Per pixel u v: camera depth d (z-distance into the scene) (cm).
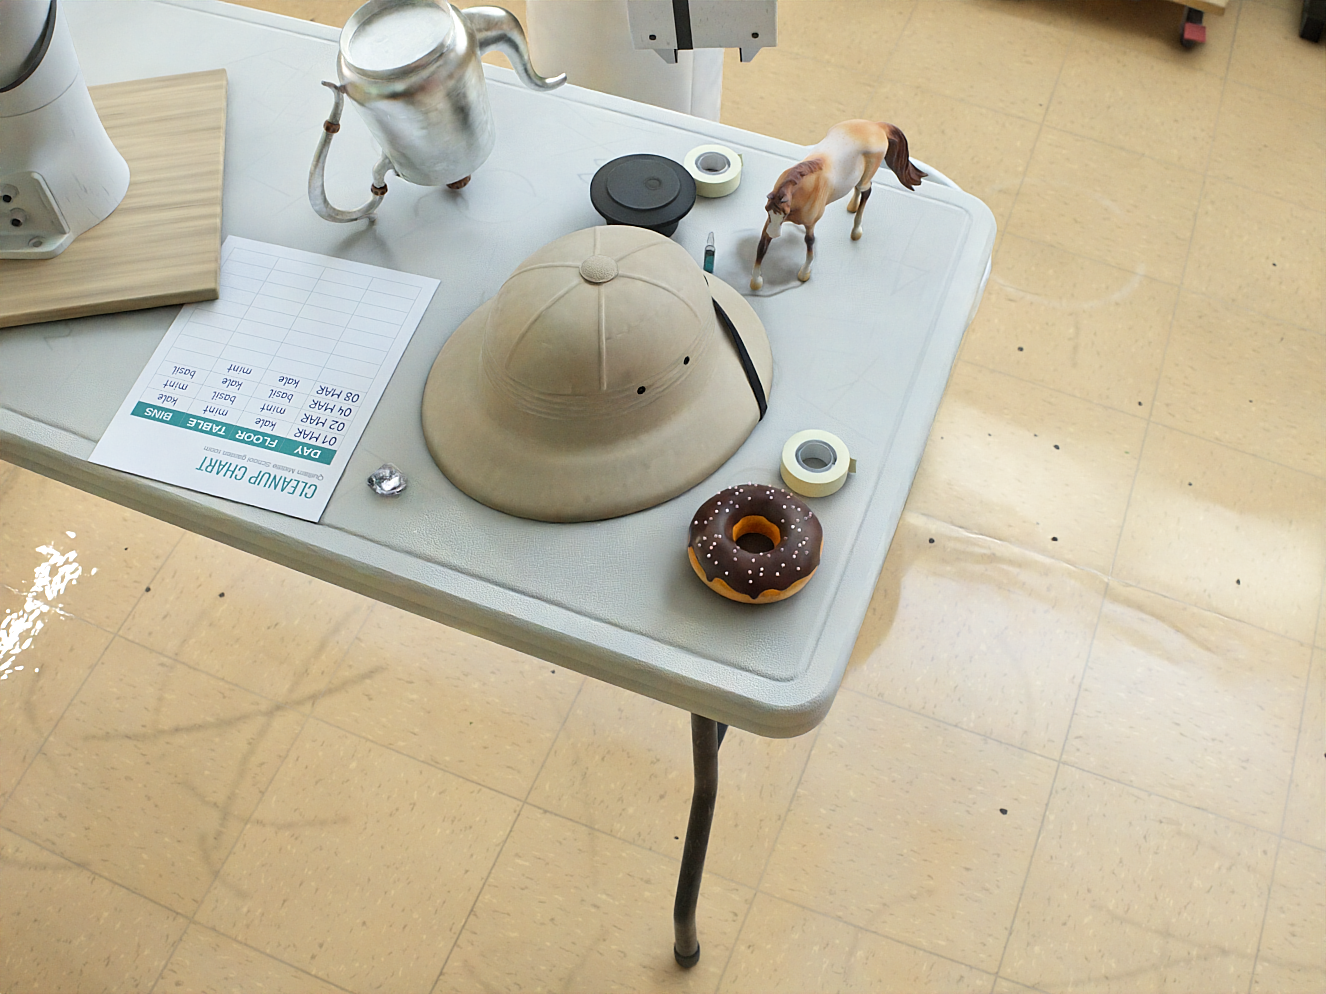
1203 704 197.3
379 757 190.1
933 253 141.1
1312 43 286.1
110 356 131.2
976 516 214.7
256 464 124.3
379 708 194.2
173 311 134.5
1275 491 218.8
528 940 176.5
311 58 156.4
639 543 120.9
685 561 120.0
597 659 115.6
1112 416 226.4
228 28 159.5
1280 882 182.1
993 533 213.1
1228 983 174.3
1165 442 223.7
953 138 263.0
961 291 138.3
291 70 155.1
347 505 122.3
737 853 183.8
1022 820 187.1
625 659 114.8
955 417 225.3
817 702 113.1
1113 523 214.6
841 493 124.3
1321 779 190.8
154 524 210.1
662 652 115.1
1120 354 233.9
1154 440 223.9
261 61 156.0
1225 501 217.5
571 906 179.2
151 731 191.0
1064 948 177.0
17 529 208.9
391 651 199.3
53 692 193.7
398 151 133.3
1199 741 194.0
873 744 193.1
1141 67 277.9
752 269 139.0
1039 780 190.4
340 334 133.0
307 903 178.1
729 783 189.4
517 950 175.7
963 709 196.3
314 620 201.7
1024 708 196.6
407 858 182.1
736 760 191.3
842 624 116.9
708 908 179.5
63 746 189.1
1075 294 241.3
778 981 174.3
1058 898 180.9
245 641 199.4
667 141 149.3
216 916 176.6
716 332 127.3
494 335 120.2
